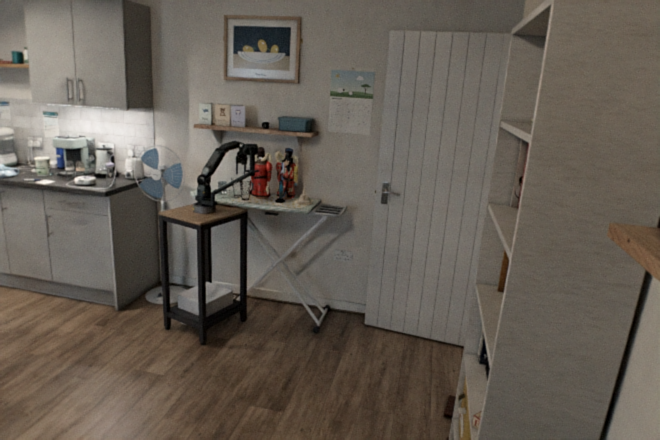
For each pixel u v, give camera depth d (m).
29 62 3.384
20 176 3.491
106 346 3.009
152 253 3.843
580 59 0.989
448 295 3.210
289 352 3.082
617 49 0.968
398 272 3.299
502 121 1.583
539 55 1.534
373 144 3.320
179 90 3.535
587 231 1.075
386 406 2.607
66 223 3.371
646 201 1.031
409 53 2.923
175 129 3.624
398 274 3.302
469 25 2.987
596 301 1.111
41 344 2.976
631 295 1.089
